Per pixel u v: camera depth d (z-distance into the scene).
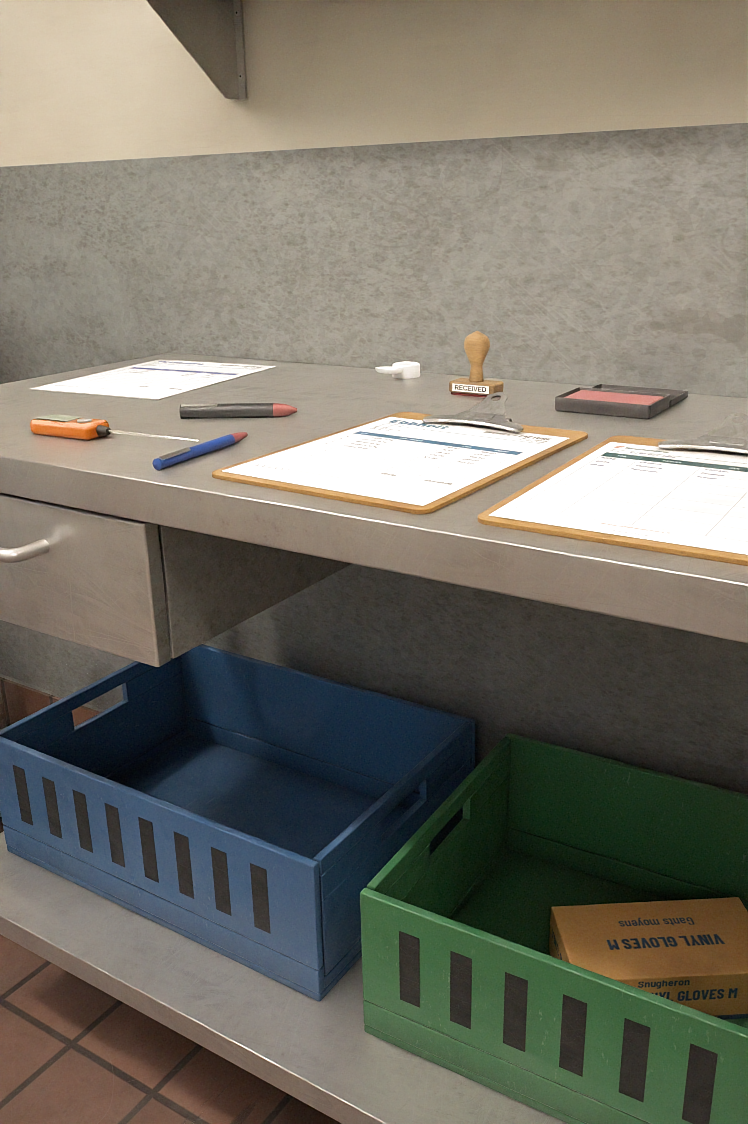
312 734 1.583
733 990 1.104
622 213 1.203
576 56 1.179
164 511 0.887
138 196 1.607
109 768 1.596
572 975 0.949
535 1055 1.004
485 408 1.067
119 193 1.627
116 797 1.271
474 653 1.513
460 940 1.009
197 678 1.693
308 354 1.517
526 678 1.475
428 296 1.377
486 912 1.295
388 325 1.426
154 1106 1.338
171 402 1.240
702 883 1.278
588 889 1.334
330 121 1.380
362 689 1.506
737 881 1.251
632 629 1.358
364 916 1.070
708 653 1.309
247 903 1.189
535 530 0.724
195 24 1.350
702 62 1.108
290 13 1.365
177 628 0.982
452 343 1.379
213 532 0.861
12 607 1.067
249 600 1.071
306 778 1.607
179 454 0.939
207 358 1.591
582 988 0.947
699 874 1.276
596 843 1.343
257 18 1.395
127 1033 1.458
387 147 1.345
